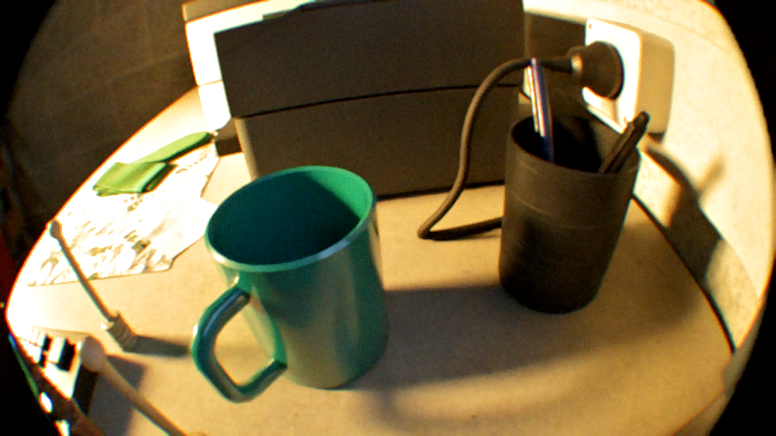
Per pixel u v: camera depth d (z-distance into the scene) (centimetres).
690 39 13.5
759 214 9.7
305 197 20.1
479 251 26.5
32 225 136.0
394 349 20.4
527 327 20.4
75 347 17.2
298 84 26.3
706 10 12.9
